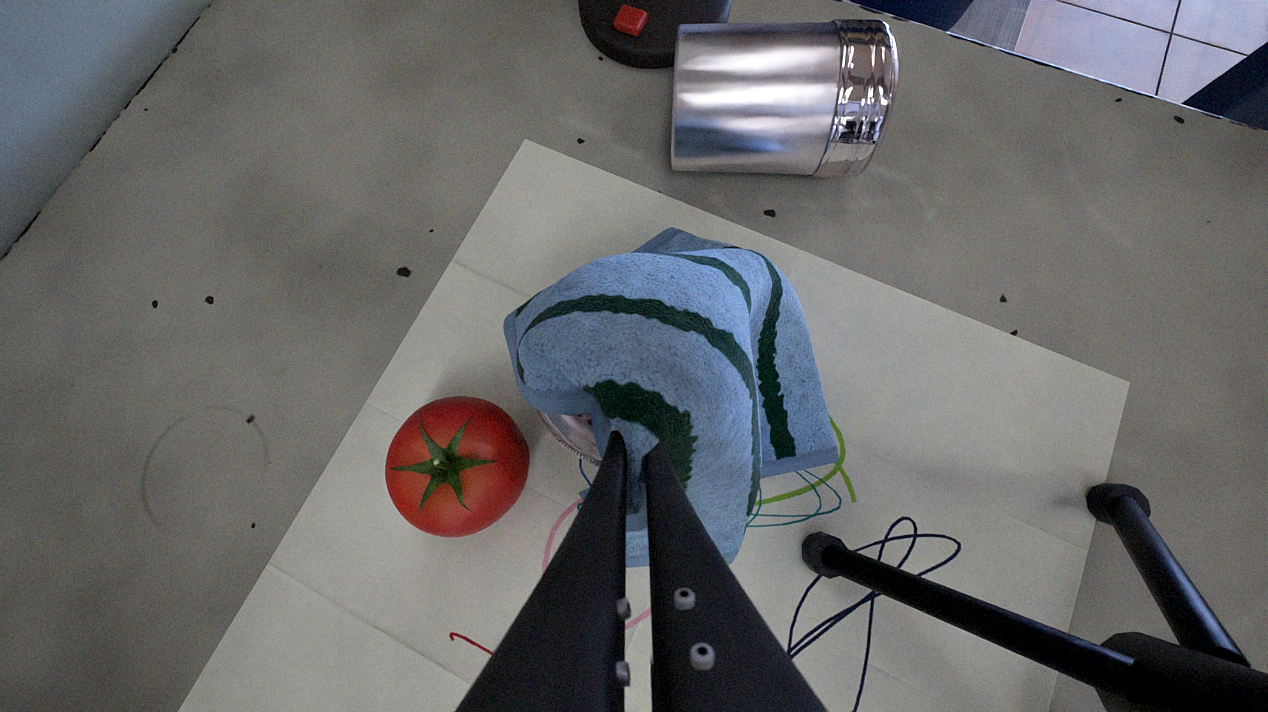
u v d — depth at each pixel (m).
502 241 0.281
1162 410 0.244
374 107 0.308
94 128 0.310
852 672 0.220
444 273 0.277
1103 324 0.256
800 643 0.224
